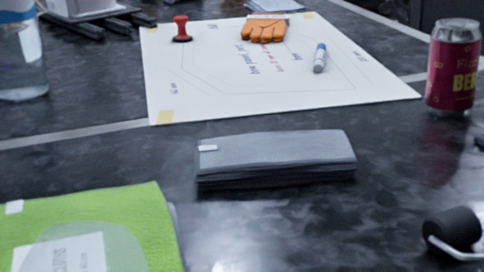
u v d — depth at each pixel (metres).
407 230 0.654
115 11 1.487
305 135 0.816
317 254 0.619
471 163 0.785
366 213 0.686
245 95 1.023
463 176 0.755
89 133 0.911
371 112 0.946
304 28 1.394
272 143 0.793
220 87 1.062
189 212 0.700
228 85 1.070
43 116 0.977
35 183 0.778
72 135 0.907
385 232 0.651
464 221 0.604
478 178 0.750
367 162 0.796
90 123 0.945
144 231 0.563
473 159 0.795
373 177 0.759
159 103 1.003
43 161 0.833
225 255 0.623
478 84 1.038
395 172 0.769
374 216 0.680
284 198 0.720
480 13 2.522
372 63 1.150
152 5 1.672
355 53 1.210
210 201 0.720
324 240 0.641
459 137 0.855
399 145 0.838
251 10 1.584
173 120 0.936
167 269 0.511
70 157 0.840
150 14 1.579
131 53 1.273
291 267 0.602
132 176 0.784
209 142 0.804
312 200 0.714
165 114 0.959
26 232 0.566
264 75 1.111
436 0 2.663
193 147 0.854
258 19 1.412
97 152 0.851
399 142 0.847
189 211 0.702
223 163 0.750
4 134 0.919
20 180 0.787
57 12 1.472
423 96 0.998
